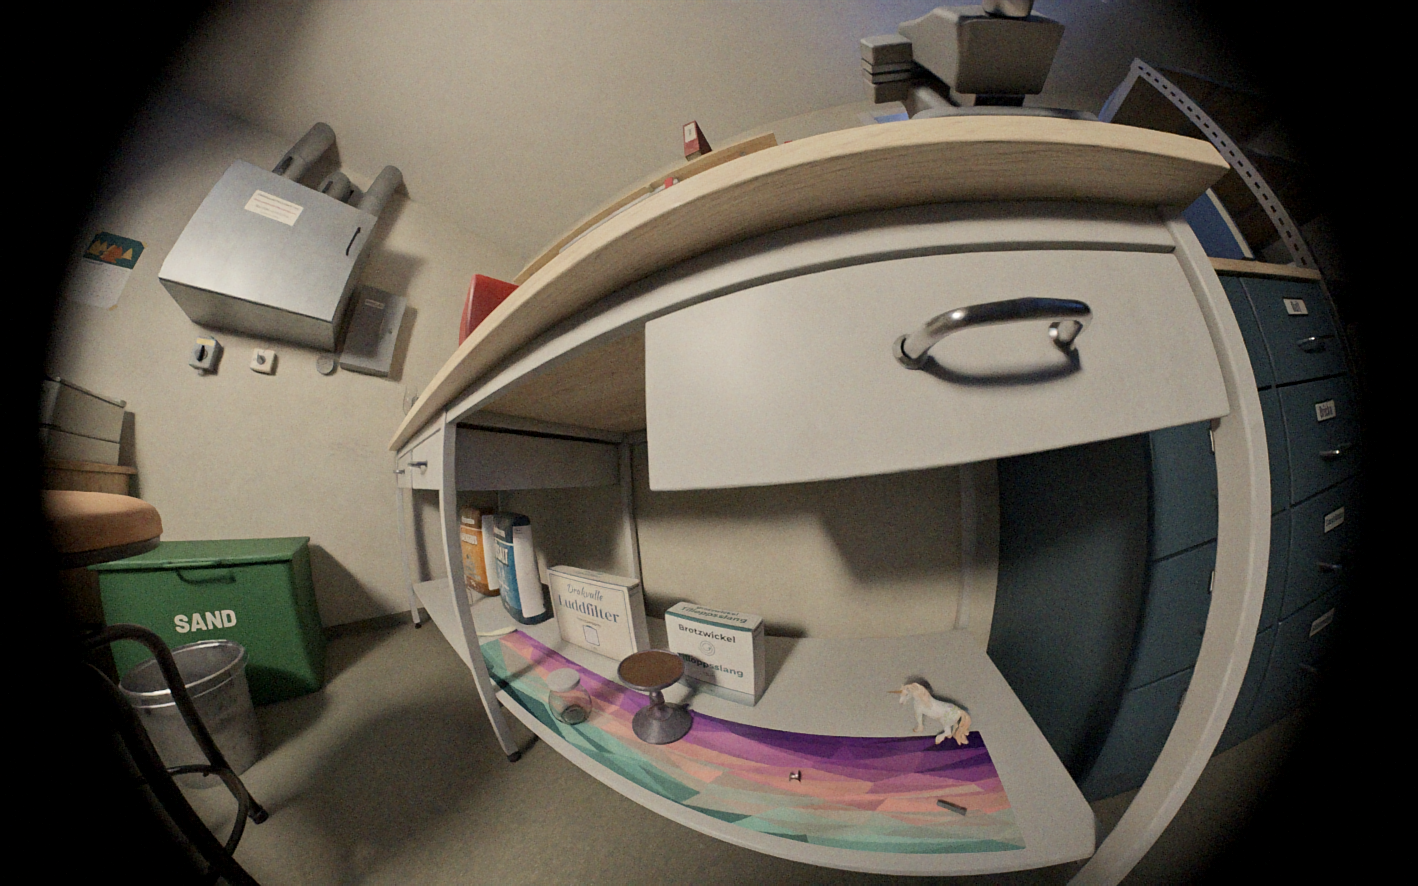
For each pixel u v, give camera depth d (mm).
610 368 401
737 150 677
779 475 156
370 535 720
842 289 147
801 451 152
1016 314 71
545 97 596
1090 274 67
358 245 484
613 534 1006
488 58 335
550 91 576
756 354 168
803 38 429
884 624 596
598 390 494
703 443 178
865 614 624
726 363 176
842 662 501
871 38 67
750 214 151
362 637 526
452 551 400
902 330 131
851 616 640
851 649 543
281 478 385
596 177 1127
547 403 532
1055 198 70
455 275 1166
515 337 267
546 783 294
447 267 1107
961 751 175
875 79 95
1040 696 201
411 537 909
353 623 531
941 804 113
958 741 184
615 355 360
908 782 166
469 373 327
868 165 102
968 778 130
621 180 1184
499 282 380
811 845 121
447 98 410
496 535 811
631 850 181
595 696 435
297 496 441
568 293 215
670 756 291
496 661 488
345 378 662
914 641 493
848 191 124
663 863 162
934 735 225
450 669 583
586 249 176
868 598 628
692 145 701
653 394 197
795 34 418
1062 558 252
